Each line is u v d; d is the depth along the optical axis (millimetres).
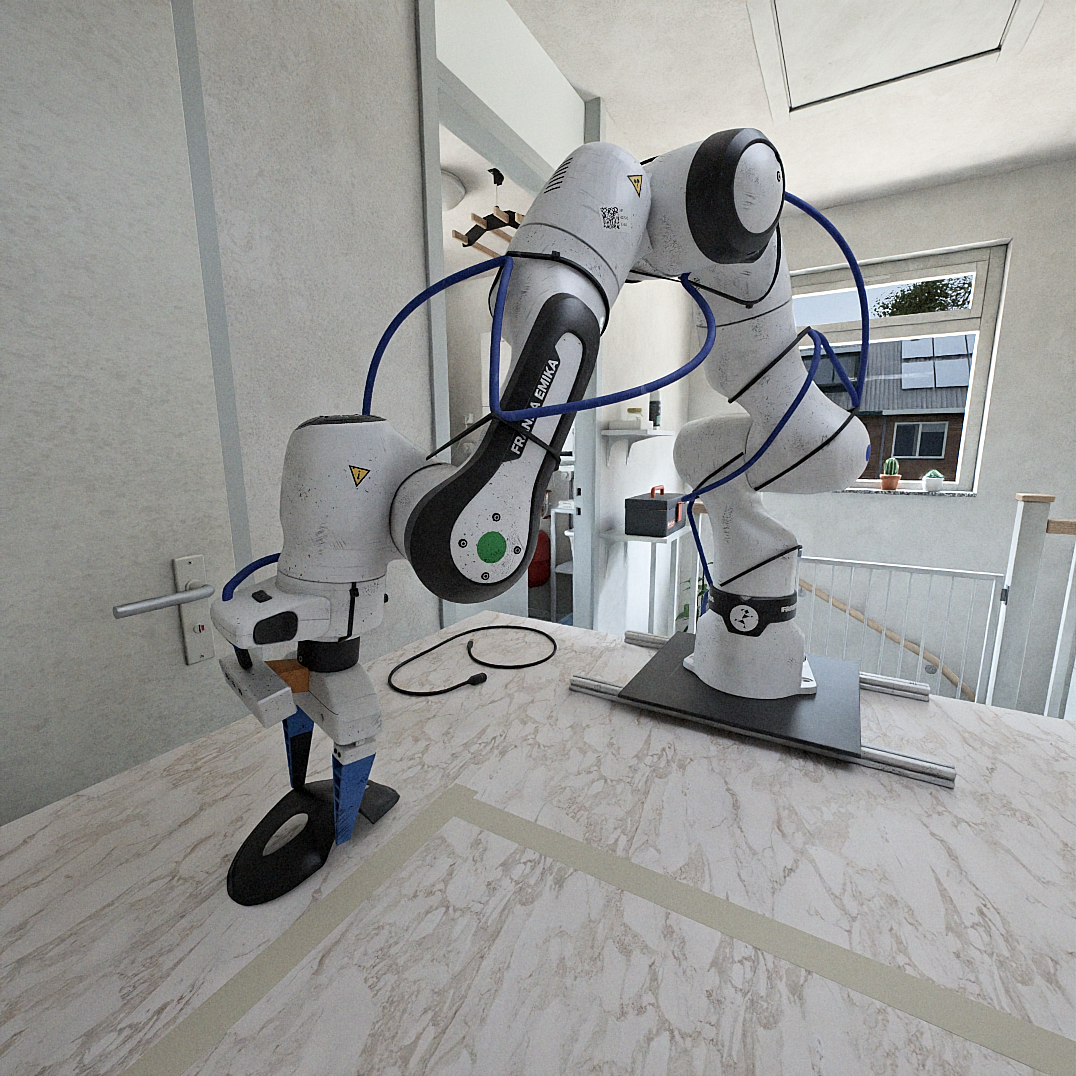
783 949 387
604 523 2151
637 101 1797
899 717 715
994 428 2431
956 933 399
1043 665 2478
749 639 716
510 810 536
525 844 490
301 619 403
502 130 1323
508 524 379
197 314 735
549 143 1630
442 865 466
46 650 624
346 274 973
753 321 584
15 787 610
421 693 782
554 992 357
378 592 444
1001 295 2398
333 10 905
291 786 521
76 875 457
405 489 432
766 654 714
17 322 578
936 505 2586
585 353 413
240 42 779
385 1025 337
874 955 382
